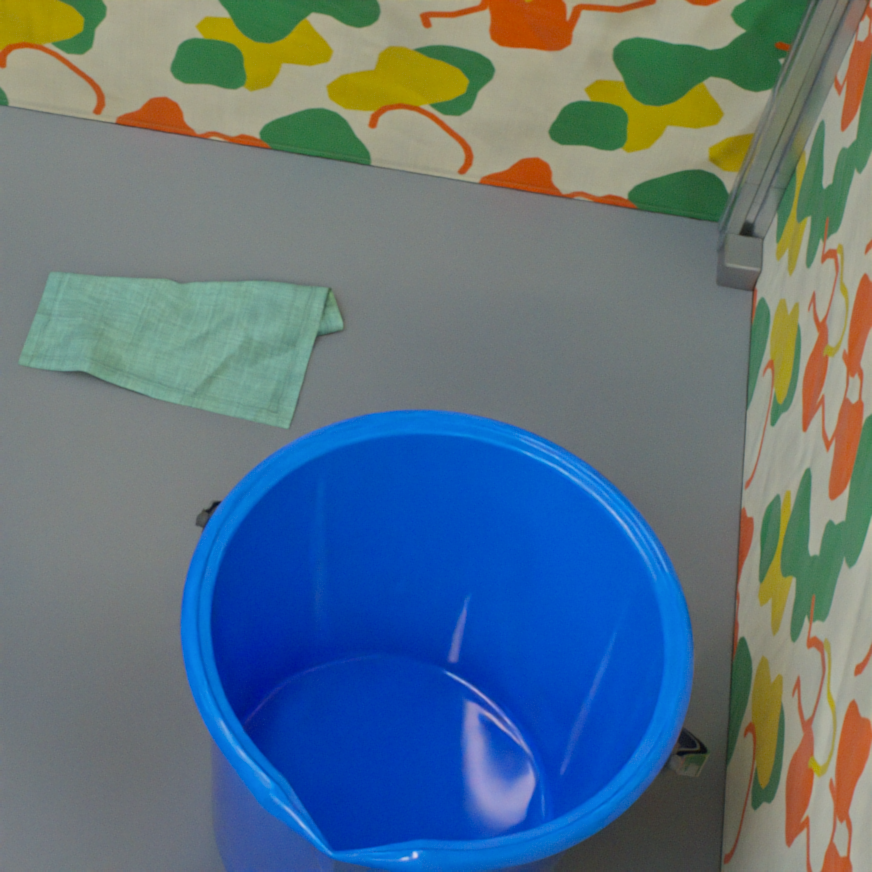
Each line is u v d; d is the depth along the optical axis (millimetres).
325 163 1683
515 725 1443
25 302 1605
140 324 1587
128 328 1585
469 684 1457
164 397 1568
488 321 1616
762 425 1522
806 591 1307
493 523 1314
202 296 1605
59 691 1450
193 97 1652
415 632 1439
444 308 1620
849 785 1138
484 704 1451
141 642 1471
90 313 1591
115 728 1439
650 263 1649
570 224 1664
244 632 1340
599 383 1592
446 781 1423
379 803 1413
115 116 1686
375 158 1676
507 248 1650
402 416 1253
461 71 1579
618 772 1155
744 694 1430
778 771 1299
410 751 1432
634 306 1628
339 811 1409
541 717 1410
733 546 1529
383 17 1545
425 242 1649
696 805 1430
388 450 1266
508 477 1273
